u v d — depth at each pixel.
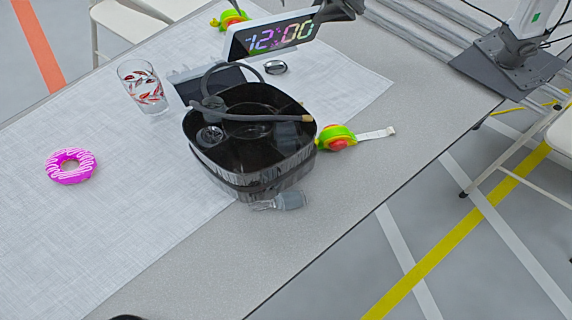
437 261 1.777
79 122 1.196
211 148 0.963
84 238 1.062
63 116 1.204
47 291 1.010
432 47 1.286
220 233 1.069
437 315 1.690
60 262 1.038
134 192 1.112
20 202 1.100
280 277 1.026
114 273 1.027
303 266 1.037
